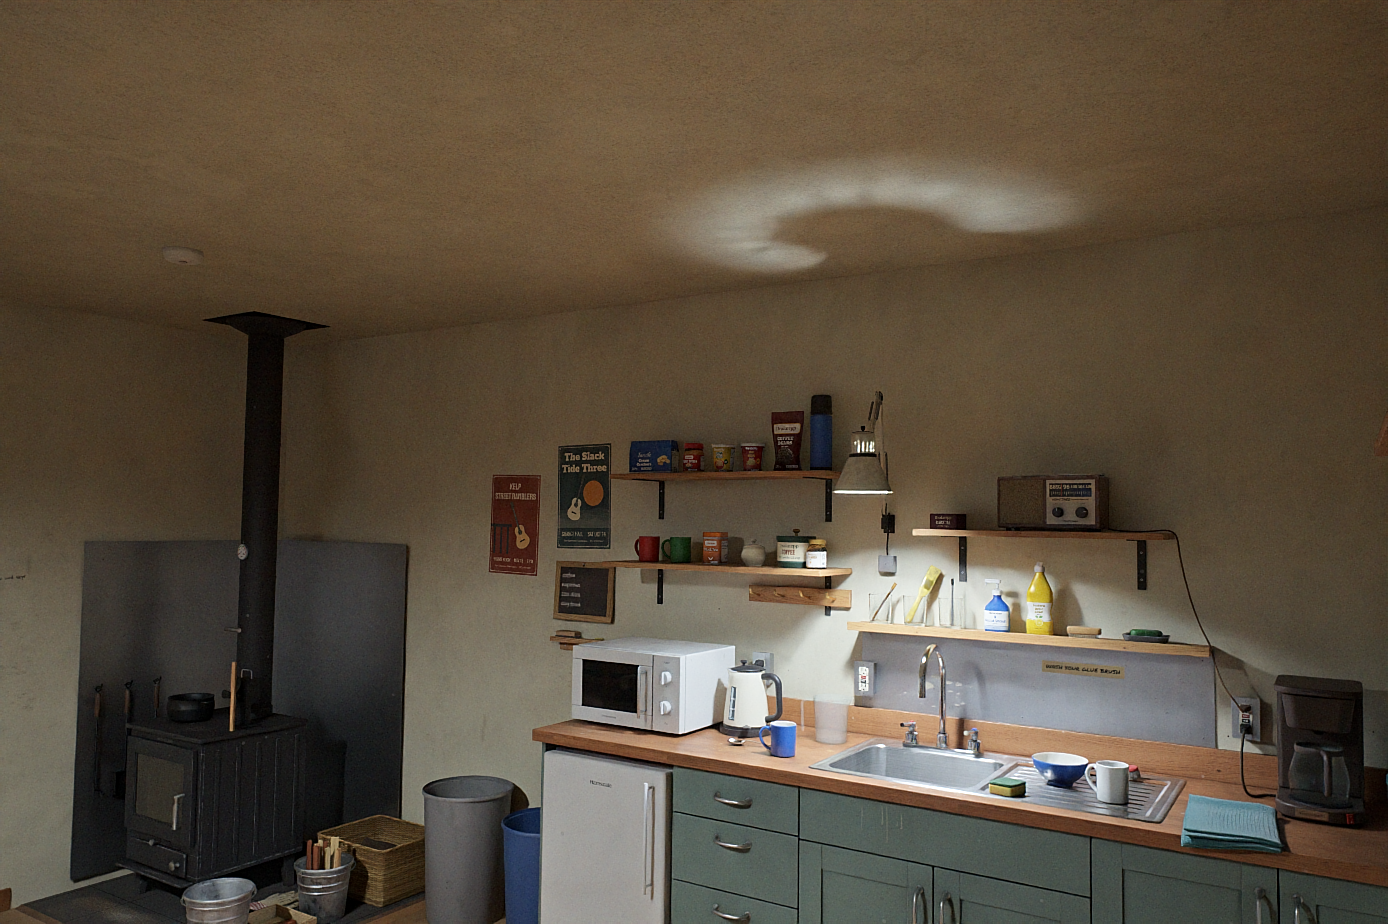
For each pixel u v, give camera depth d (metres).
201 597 4.838
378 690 4.754
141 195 2.793
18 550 4.200
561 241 3.197
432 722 4.593
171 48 1.907
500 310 4.274
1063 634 3.134
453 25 1.803
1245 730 2.767
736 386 3.817
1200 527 2.943
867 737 3.395
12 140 2.392
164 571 4.688
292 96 2.118
